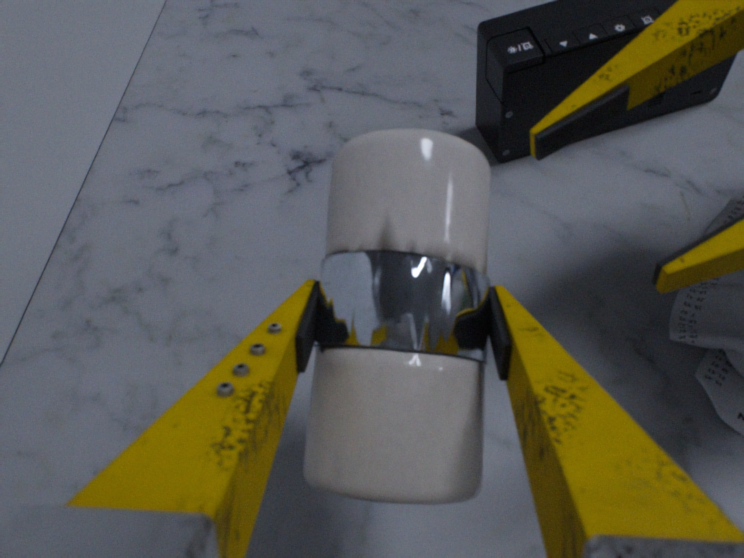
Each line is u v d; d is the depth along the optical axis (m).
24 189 0.347
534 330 0.134
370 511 0.258
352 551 0.250
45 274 0.361
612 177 0.343
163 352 0.318
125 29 0.455
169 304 0.335
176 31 0.491
